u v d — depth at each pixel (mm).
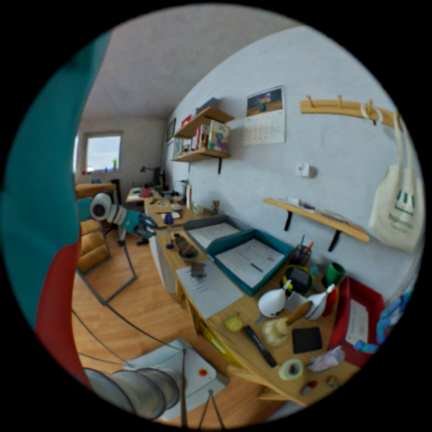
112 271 959
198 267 380
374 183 152
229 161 827
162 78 792
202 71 739
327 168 330
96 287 683
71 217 63
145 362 244
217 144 730
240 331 195
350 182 252
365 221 208
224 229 751
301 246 400
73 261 56
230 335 186
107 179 1994
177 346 407
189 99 1226
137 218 338
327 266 357
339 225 226
